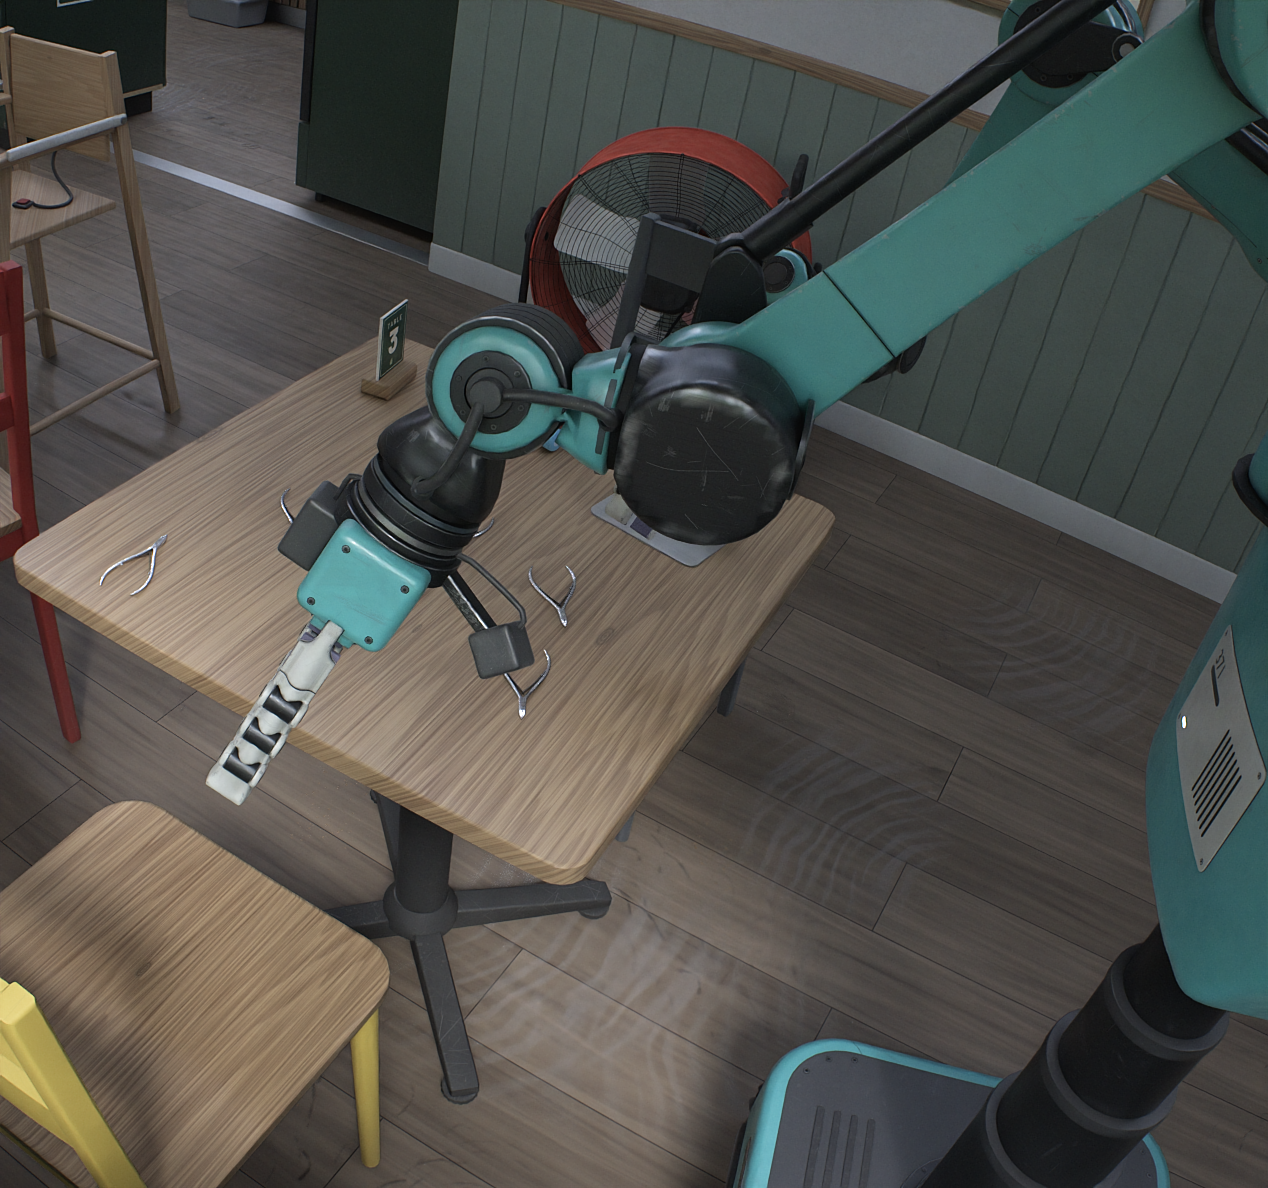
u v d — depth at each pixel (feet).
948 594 9.131
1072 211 1.629
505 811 3.480
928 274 1.727
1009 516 10.219
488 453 1.870
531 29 10.270
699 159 8.613
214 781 2.103
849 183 1.825
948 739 7.825
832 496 9.948
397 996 5.665
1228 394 8.927
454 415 1.833
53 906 3.993
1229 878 2.545
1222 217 2.812
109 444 8.825
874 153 1.791
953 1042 5.959
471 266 11.830
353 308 11.187
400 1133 5.097
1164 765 3.098
